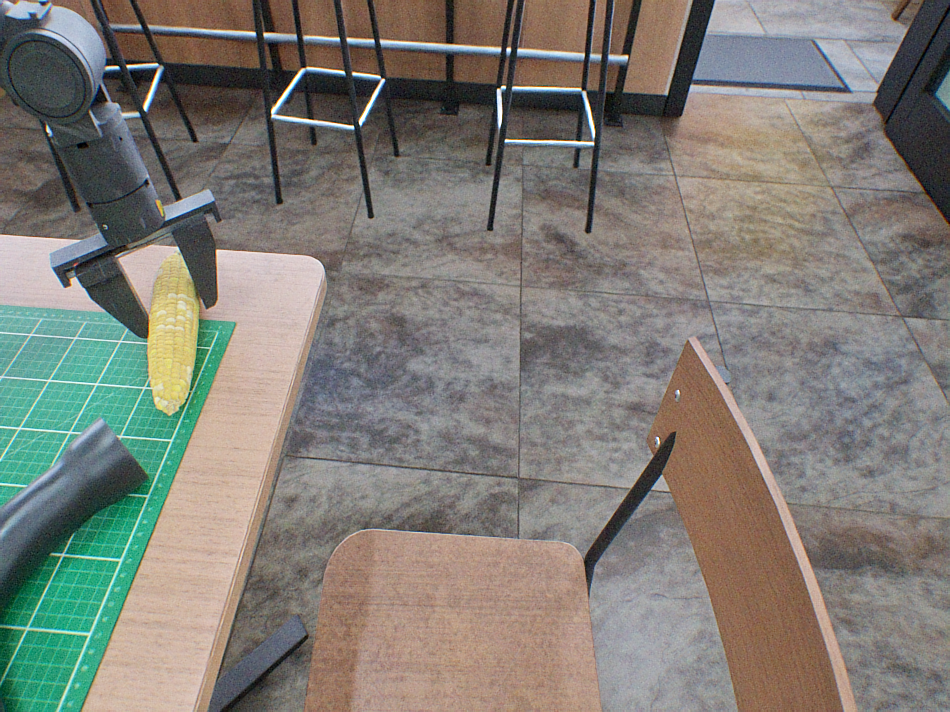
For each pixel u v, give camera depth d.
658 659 1.123
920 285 1.796
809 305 1.732
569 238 1.901
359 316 1.665
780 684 0.417
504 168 2.140
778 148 2.263
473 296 1.725
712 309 1.713
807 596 0.389
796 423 1.470
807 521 1.307
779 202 2.046
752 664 0.458
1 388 0.545
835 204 2.046
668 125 2.353
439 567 0.761
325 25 2.262
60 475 0.432
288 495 1.317
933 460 1.412
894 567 1.246
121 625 0.421
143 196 0.495
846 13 3.097
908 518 1.317
